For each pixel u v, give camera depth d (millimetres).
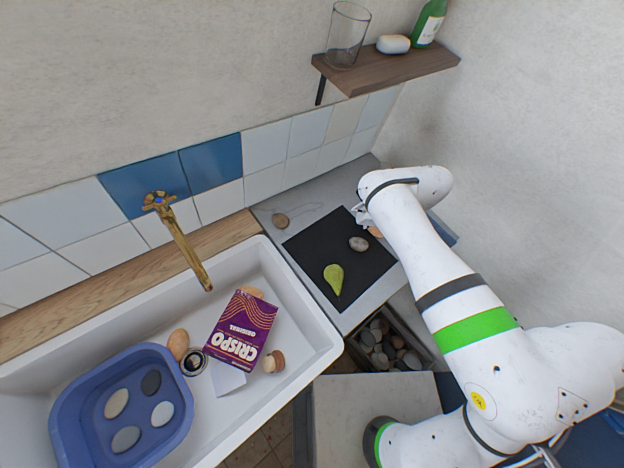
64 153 422
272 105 610
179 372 704
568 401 324
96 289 659
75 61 346
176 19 377
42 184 437
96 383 696
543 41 597
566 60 583
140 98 428
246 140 632
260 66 515
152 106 449
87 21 324
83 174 466
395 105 963
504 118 721
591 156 621
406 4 623
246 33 451
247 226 835
